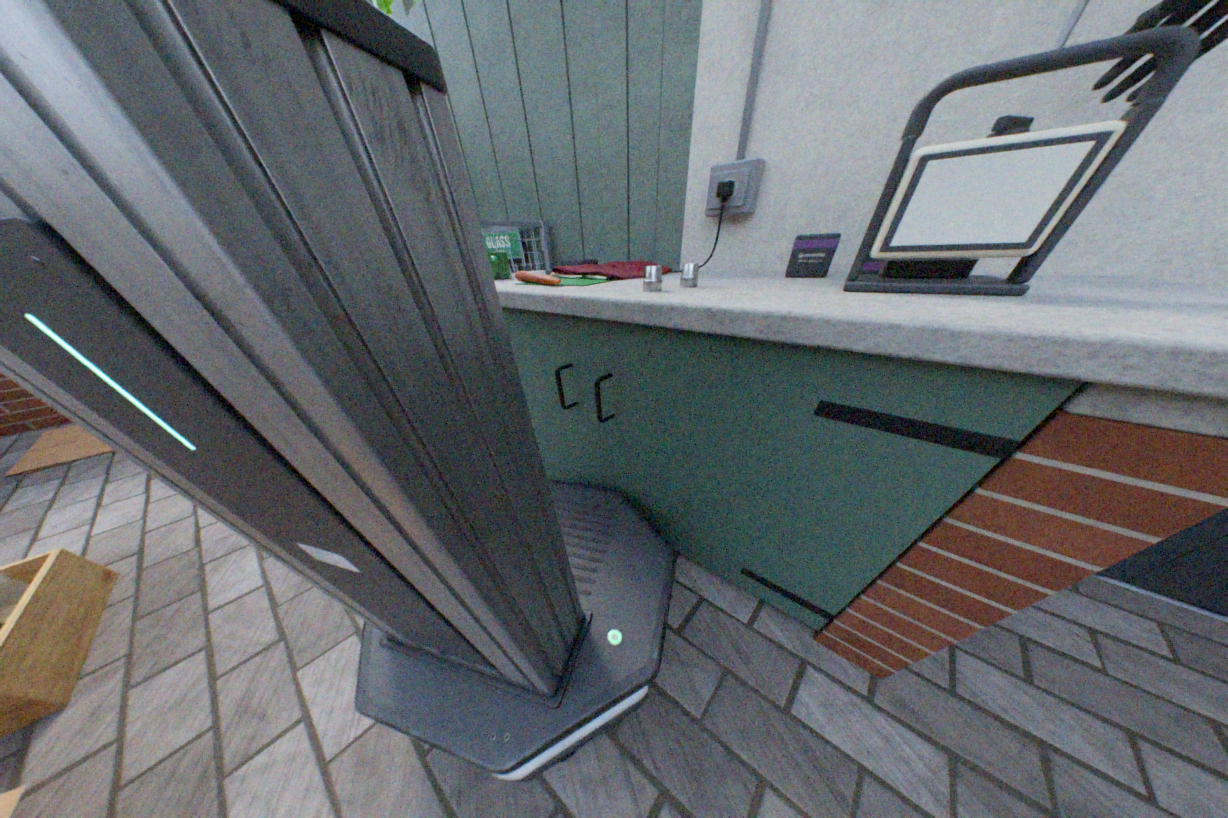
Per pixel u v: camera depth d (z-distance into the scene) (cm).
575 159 99.3
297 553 26.5
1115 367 22.1
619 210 98.8
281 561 31.9
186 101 7.0
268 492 18.2
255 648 65.8
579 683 41.8
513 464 22.5
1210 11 31.3
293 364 10.0
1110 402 25.0
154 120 6.7
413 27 109.6
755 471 50.4
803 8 56.9
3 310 12.6
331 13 9.0
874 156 61.0
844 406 36.9
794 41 59.6
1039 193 31.5
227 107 7.7
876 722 52.6
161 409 14.7
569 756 48.5
